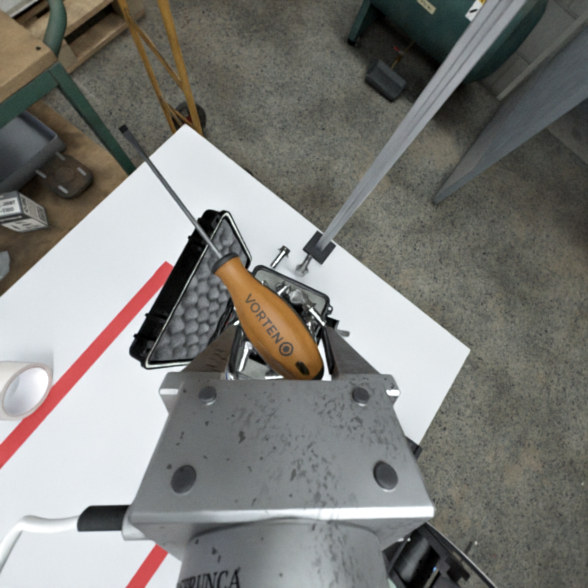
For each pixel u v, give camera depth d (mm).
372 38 1653
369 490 61
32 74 426
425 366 562
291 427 74
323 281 550
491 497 1364
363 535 60
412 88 1651
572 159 1795
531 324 1554
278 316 129
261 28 1528
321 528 55
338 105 1542
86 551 420
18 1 1103
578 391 1543
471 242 1564
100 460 441
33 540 411
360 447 70
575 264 1672
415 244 1498
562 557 1383
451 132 1654
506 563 1329
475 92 1733
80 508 427
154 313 269
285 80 1506
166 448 67
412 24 1361
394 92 1618
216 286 367
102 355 463
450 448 1364
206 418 75
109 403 454
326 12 1622
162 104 1051
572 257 1676
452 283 1503
